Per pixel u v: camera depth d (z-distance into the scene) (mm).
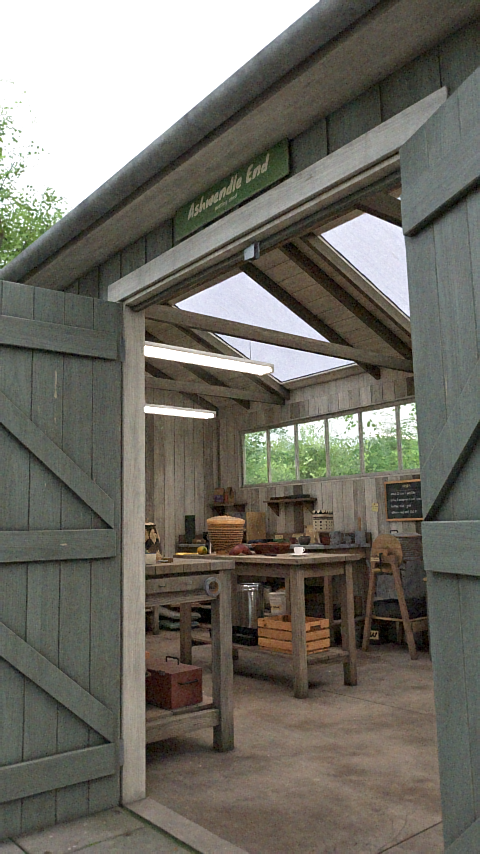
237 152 2174
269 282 5586
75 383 2668
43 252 2938
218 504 7859
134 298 2818
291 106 1941
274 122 2016
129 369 2855
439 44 1691
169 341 7112
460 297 1450
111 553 2634
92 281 3116
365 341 6029
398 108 1778
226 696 3204
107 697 2570
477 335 1391
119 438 2750
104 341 2743
